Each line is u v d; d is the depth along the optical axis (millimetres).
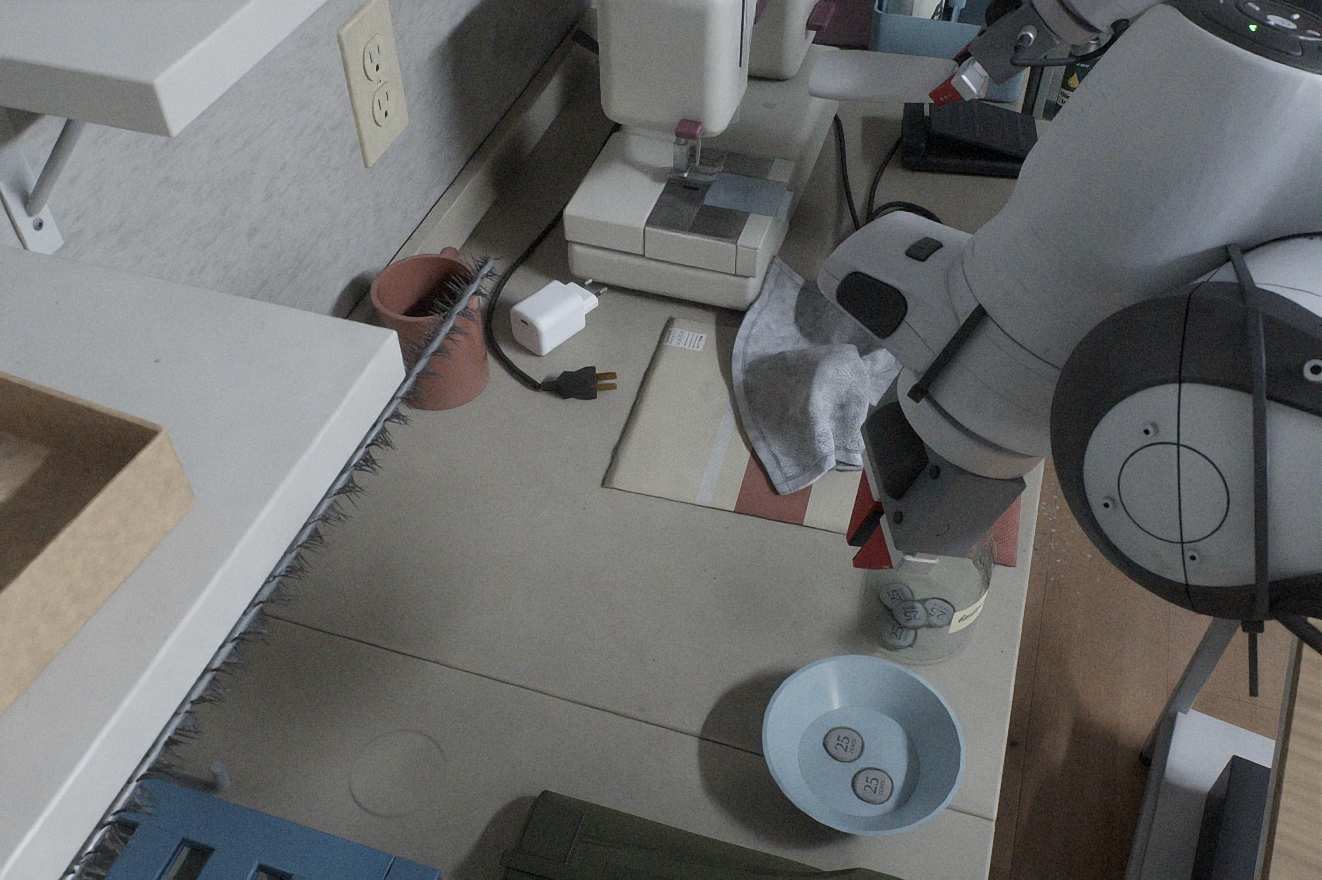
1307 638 330
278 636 798
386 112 933
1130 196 404
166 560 308
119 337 369
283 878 679
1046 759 1749
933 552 546
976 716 753
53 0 397
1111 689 1831
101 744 273
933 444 507
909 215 535
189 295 384
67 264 395
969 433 498
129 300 382
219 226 769
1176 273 415
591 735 745
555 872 660
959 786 687
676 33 876
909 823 673
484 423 937
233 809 696
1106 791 1713
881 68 933
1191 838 1501
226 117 751
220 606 308
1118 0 788
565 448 917
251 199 796
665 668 779
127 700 280
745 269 978
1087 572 1987
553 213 1132
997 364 462
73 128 553
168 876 683
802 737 735
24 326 373
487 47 1096
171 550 311
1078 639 1895
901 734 736
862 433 583
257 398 350
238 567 313
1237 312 328
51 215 623
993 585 824
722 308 1033
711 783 722
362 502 880
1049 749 1760
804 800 689
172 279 735
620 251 1011
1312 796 918
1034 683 1839
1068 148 420
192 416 345
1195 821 1517
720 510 873
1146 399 336
